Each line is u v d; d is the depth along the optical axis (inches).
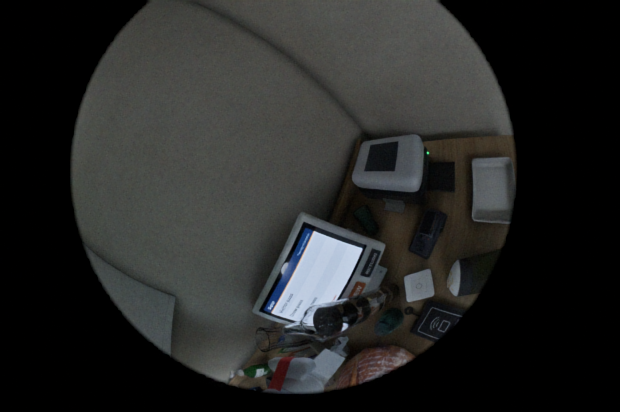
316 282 9.20
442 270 5.89
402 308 6.53
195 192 10.09
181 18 7.20
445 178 8.51
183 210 9.47
